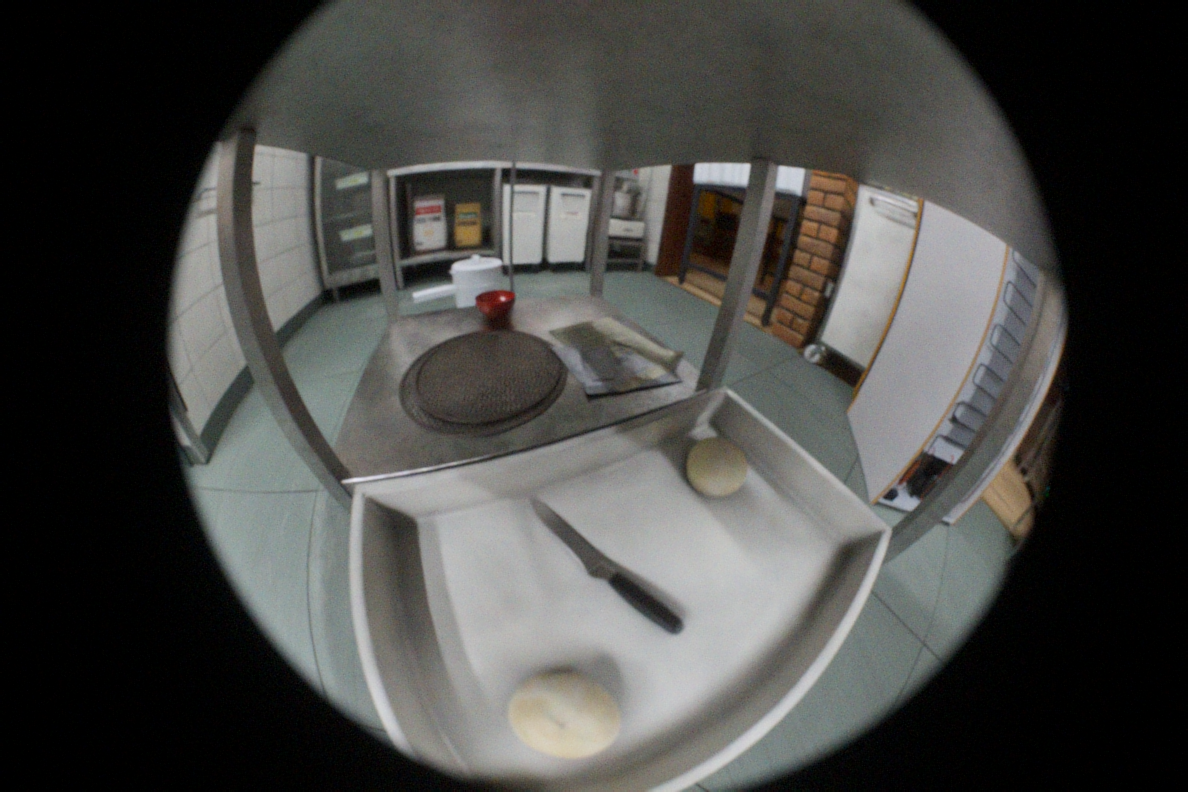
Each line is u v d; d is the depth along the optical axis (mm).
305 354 689
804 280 1261
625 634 158
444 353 506
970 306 233
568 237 1985
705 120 236
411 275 1842
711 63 116
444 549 198
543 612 169
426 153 382
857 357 967
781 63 86
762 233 376
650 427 345
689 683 107
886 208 677
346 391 608
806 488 288
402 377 415
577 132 354
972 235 195
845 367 1256
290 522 189
